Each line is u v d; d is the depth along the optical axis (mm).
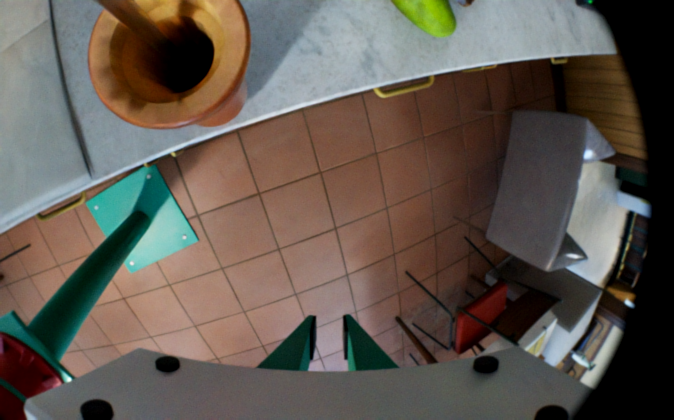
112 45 65
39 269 1131
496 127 1384
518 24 286
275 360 98
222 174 1190
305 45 256
